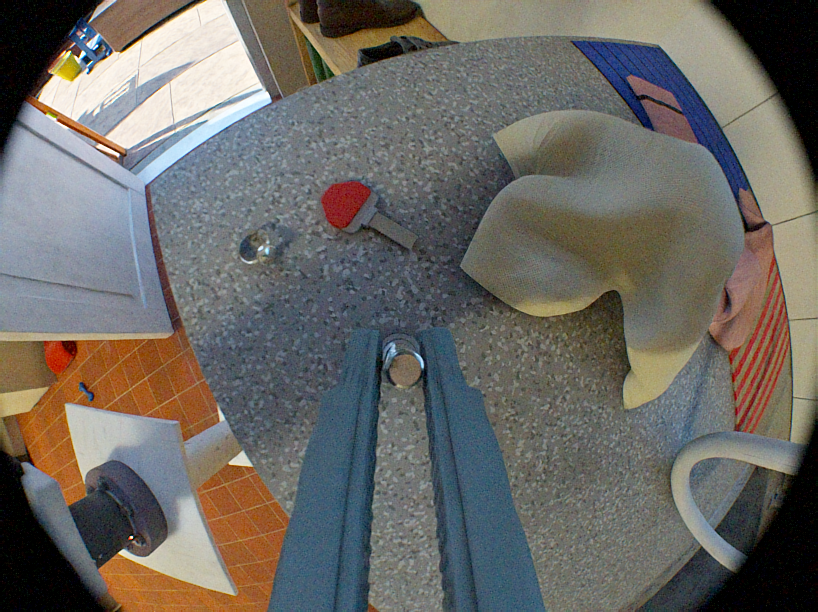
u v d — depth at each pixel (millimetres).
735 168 173
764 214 167
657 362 102
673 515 131
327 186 137
